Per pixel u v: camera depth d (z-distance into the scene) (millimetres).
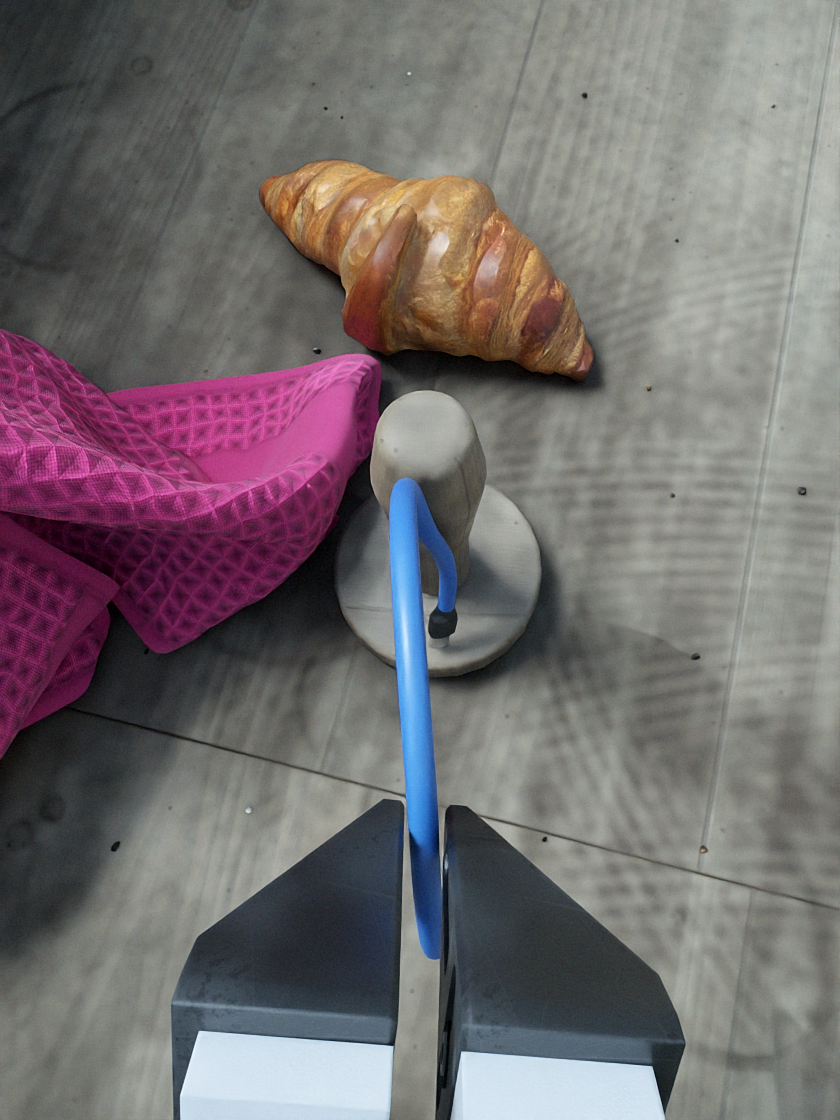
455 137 397
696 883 299
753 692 318
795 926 293
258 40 418
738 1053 283
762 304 365
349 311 332
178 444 351
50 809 314
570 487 344
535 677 322
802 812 304
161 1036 290
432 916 162
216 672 327
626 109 398
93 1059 289
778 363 357
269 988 103
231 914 117
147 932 300
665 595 329
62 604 283
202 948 109
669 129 394
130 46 420
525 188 387
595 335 363
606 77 404
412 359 363
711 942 293
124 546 315
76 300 378
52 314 376
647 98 400
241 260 381
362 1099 96
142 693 325
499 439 351
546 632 327
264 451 344
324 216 345
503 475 346
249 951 109
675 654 322
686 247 375
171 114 406
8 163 401
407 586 153
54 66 418
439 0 422
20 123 408
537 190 387
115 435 326
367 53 413
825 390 353
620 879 300
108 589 299
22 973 298
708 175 386
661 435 349
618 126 396
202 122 404
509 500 324
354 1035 102
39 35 424
